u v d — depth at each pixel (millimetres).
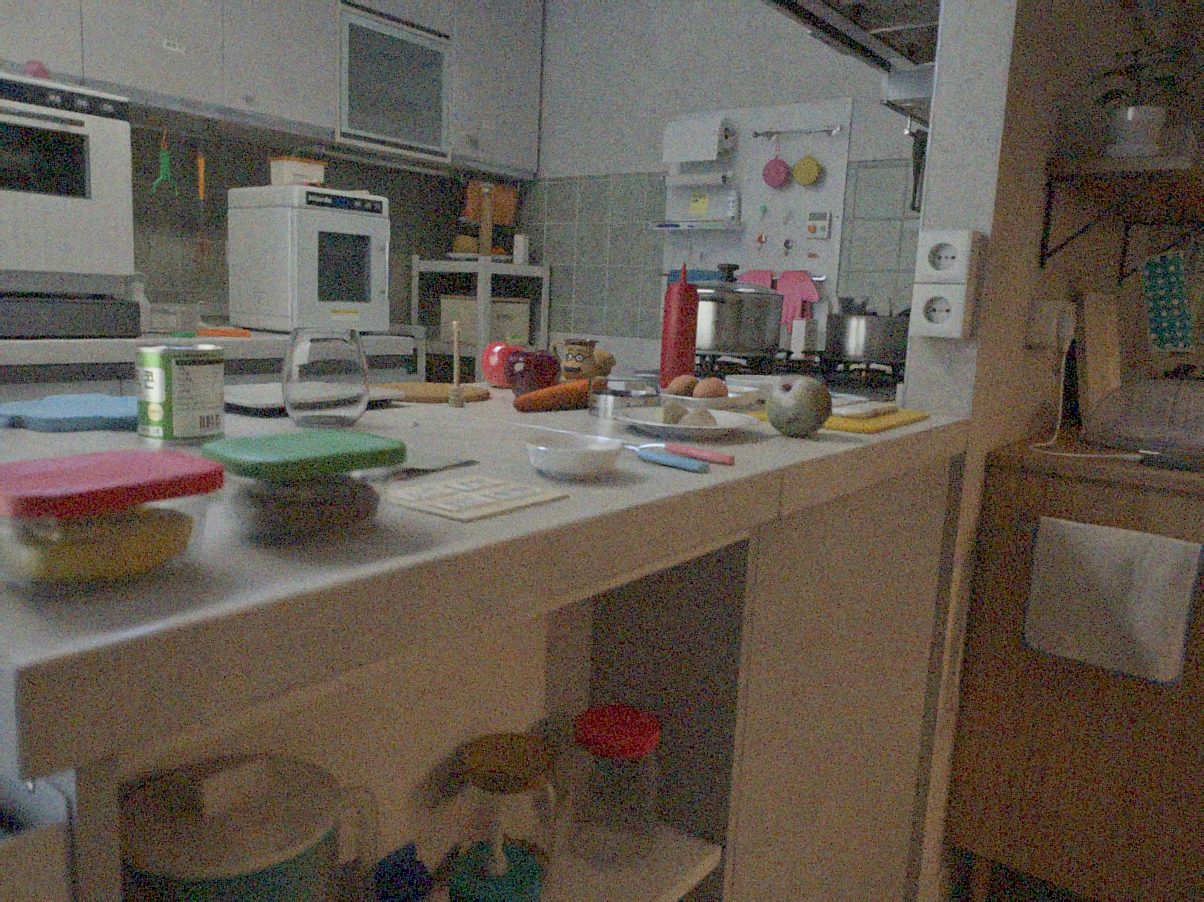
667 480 767
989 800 1485
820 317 3029
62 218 2011
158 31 2452
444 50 3232
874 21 1659
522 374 1233
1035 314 1518
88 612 407
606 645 984
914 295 1322
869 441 1047
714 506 762
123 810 551
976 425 1363
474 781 797
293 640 446
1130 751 1353
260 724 674
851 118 2909
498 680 881
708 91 3212
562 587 612
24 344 1954
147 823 538
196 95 2556
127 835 526
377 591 485
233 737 657
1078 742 1396
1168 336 1607
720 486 767
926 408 1369
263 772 570
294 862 524
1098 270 1961
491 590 556
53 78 2282
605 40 3454
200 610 416
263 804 560
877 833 1305
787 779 1016
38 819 415
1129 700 1348
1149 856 1351
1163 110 1439
